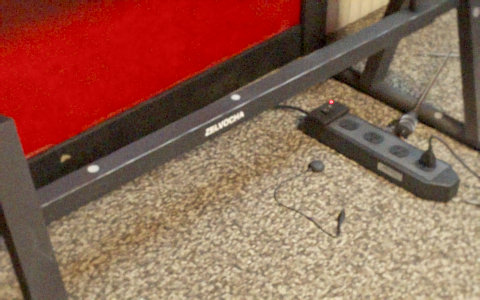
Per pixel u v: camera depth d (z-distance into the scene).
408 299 1.287
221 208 1.455
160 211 1.450
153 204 1.465
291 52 1.828
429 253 1.366
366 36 1.329
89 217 1.438
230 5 1.642
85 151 1.521
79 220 1.432
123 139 1.577
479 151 1.582
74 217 1.438
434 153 1.466
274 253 1.367
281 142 1.606
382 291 1.300
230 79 1.722
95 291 1.302
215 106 1.175
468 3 1.451
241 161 1.560
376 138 1.543
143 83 1.564
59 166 1.492
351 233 1.404
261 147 1.594
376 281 1.317
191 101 1.666
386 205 1.460
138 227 1.418
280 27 1.779
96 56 1.457
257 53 1.748
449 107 1.698
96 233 1.406
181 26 1.571
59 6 1.359
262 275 1.328
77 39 1.412
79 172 1.059
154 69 1.568
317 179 1.517
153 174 1.530
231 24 1.667
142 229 1.414
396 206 1.458
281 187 1.500
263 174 1.529
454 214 1.441
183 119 1.150
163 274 1.331
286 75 1.238
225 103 1.181
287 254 1.365
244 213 1.445
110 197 1.480
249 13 1.691
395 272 1.332
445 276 1.325
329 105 1.603
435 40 1.911
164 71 1.589
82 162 1.527
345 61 1.301
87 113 1.497
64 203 1.030
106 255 1.365
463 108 1.549
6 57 1.328
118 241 1.391
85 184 1.041
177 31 1.569
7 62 1.333
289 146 1.596
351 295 1.294
